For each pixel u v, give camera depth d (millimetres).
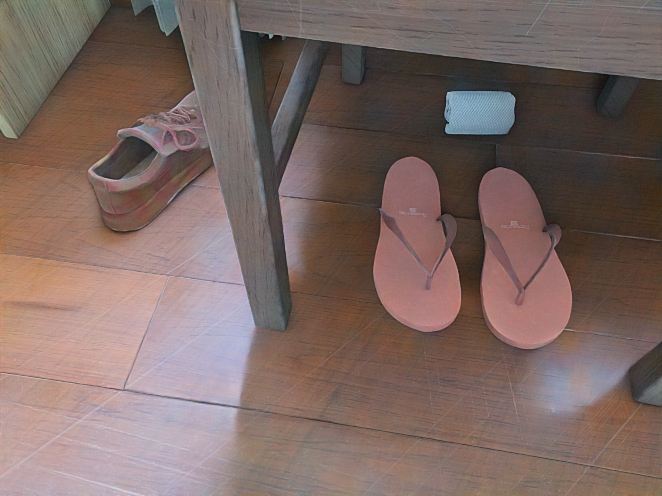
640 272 641
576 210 695
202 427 538
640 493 503
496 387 560
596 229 678
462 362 576
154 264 650
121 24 934
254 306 561
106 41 907
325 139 773
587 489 505
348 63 813
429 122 792
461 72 858
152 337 594
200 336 595
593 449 525
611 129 781
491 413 545
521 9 263
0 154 756
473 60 876
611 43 268
